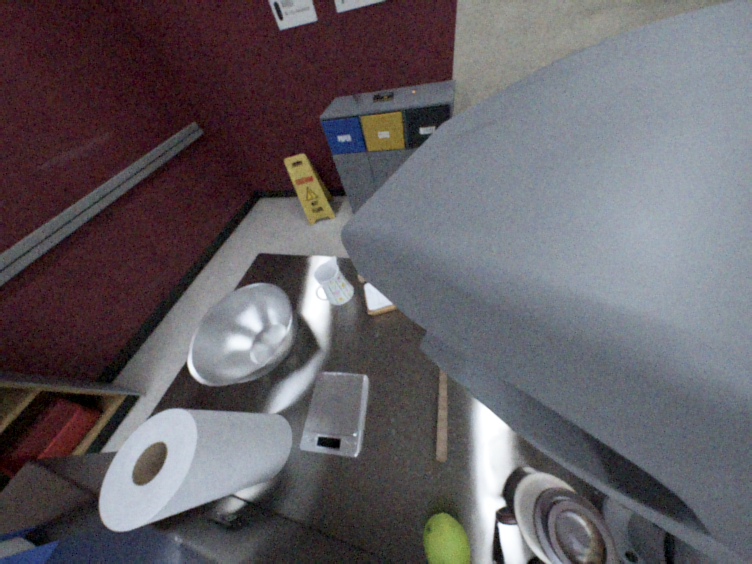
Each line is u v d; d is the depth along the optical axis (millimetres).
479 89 1529
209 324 552
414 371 499
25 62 1251
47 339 1405
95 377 1619
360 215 52
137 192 1744
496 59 1392
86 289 1540
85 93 1460
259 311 627
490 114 51
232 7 1436
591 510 262
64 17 1358
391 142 1574
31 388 1143
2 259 1223
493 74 1452
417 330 551
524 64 1385
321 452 433
